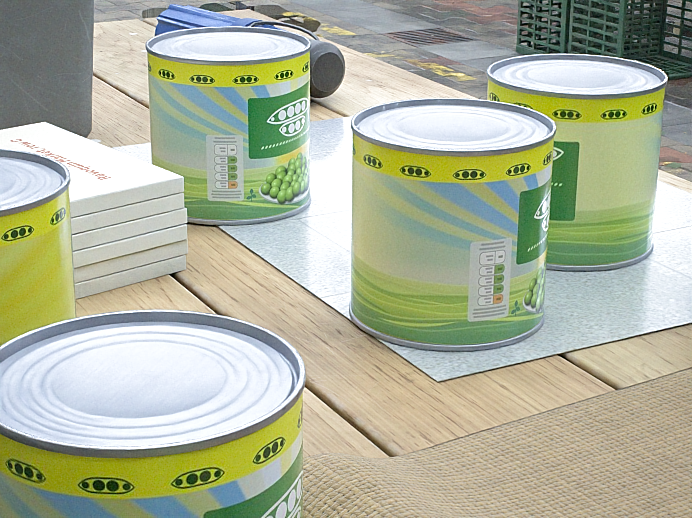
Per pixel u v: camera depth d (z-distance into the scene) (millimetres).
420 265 691
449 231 682
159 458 398
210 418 418
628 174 795
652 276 801
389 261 699
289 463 432
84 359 456
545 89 792
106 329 477
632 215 806
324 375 679
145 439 405
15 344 463
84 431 410
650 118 794
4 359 459
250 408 424
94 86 1207
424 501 537
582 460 590
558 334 724
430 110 745
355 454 606
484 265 690
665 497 563
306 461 564
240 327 479
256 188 871
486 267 691
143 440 404
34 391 434
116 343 467
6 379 441
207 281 791
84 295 767
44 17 1000
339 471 549
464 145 684
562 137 782
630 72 829
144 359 458
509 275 698
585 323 737
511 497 562
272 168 872
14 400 429
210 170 864
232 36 917
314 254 829
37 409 422
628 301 766
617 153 787
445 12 5822
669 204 921
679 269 811
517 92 789
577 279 795
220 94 847
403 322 705
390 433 624
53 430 410
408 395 659
